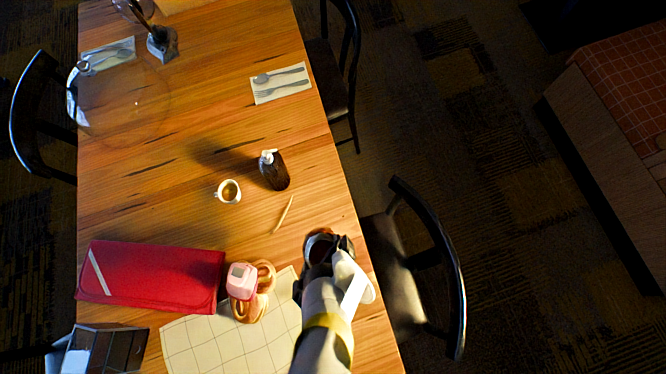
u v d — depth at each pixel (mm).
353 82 1122
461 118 1764
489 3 2029
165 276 802
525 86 1811
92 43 1118
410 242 1552
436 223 839
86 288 799
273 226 863
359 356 747
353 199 1640
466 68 1873
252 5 1138
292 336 768
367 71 1903
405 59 1917
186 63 1066
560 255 1495
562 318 1406
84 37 1130
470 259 1510
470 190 1624
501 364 1360
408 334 1006
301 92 1003
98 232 883
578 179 1589
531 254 1503
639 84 1287
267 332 774
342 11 1174
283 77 1021
